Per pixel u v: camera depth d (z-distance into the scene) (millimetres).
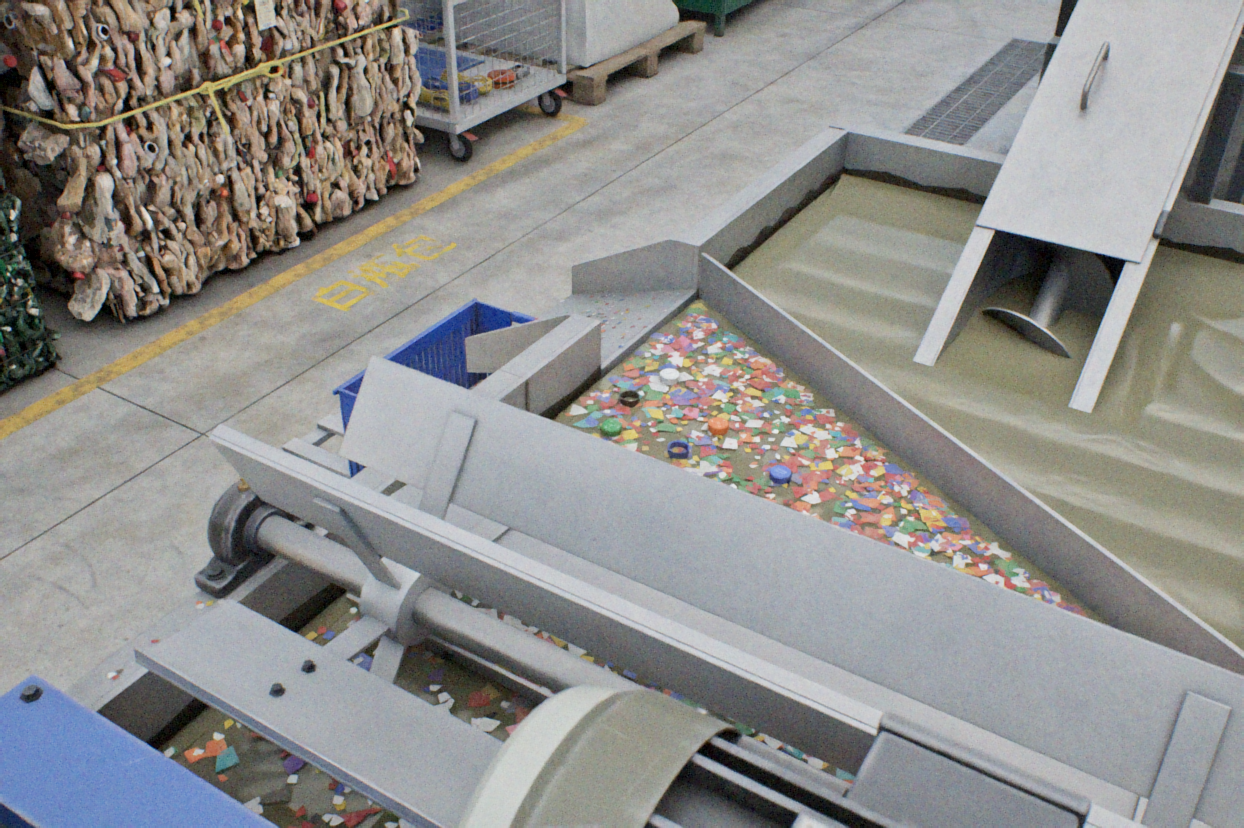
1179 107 1996
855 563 1015
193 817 987
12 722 1070
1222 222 2197
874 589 1006
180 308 3768
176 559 2751
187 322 3693
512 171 4764
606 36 5518
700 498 1082
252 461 1073
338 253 4115
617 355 1887
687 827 556
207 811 992
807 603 1029
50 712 1081
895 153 2479
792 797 577
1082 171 1986
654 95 5574
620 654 963
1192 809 882
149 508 2910
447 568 1024
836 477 1632
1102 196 1952
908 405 1636
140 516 2883
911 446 1648
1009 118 5368
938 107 5512
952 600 978
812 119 5324
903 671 988
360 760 1003
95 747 1048
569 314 1823
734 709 923
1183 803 885
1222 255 2225
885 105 5496
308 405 3306
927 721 1095
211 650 1113
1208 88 1999
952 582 979
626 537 1109
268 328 3667
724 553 1066
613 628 915
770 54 6147
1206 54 2033
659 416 1754
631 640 916
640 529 1104
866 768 612
